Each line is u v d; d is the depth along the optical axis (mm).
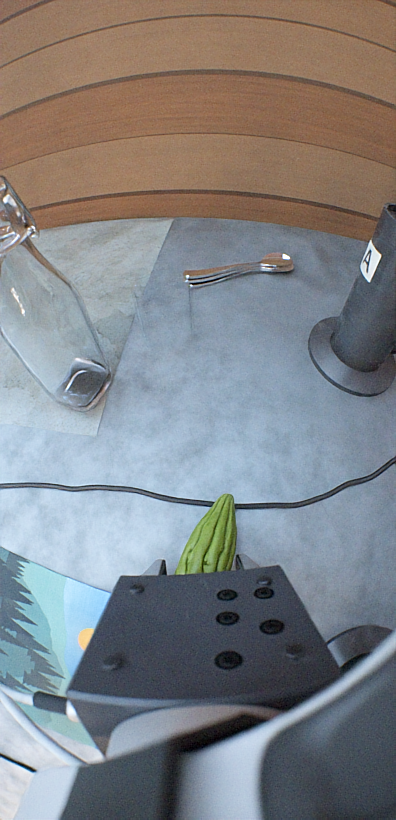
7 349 296
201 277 315
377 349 220
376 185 331
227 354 277
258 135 308
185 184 407
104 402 258
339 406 248
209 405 253
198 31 148
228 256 353
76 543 203
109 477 227
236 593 101
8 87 195
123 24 129
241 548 200
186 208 452
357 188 349
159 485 223
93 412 253
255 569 119
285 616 82
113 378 270
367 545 193
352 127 253
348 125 253
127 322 301
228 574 117
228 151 342
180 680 58
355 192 357
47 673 151
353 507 208
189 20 129
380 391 247
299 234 384
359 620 166
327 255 358
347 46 123
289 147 317
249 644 71
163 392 261
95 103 264
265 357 274
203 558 167
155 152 354
